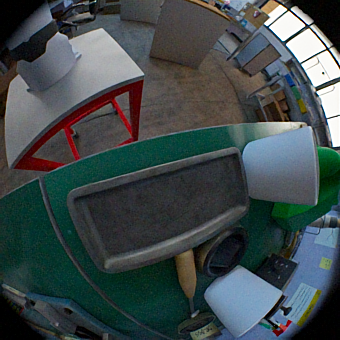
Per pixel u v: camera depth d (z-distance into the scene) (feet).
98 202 0.273
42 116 0.439
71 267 0.224
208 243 0.333
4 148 1.302
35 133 0.424
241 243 0.368
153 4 1.844
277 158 0.266
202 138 0.383
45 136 0.513
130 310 0.257
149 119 2.934
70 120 0.609
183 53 2.829
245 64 4.050
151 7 2.050
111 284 0.260
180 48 2.612
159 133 2.991
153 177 0.307
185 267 0.280
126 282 0.277
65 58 0.376
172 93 3.177
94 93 0.560
